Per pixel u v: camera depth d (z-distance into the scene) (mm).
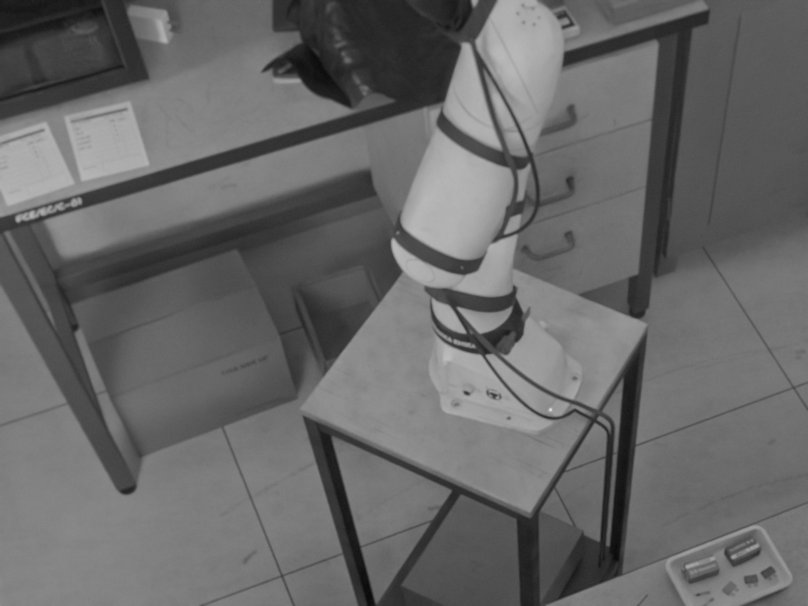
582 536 2443
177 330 2645
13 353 2894
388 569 2669
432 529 2543
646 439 2833
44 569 2648
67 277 2789
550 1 2174
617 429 2843
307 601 2630
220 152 2038
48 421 2814
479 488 1791
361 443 1845
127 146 2037
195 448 2792
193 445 2795
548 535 2427
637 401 2082
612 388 1901
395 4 2175
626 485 2292
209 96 2093
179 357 2625
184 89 2099
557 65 1351
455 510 2446
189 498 2734
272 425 2824
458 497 2578
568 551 2412
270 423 2826
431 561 2395
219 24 2170
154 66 2121
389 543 2697
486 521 2437
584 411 1855
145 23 2118
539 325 1849
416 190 1510
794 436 2847
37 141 2037
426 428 1834
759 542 1838
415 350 1896
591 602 1792
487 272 1665
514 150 1435
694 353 2944
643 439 2833
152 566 2658
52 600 2616
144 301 2682
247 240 3025
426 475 1832
